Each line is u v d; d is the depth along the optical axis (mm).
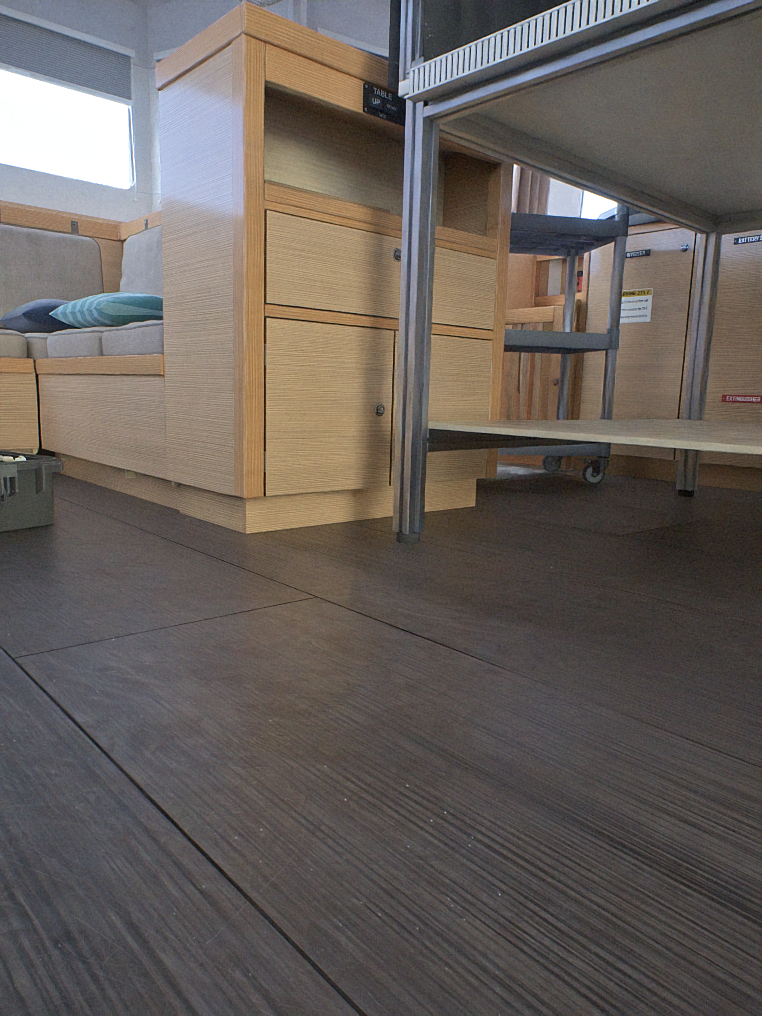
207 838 477
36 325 2375
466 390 1762
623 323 2670
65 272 2814
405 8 1275
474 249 1716
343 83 1408
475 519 1712
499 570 1224
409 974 370
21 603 965
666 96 1269
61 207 2990
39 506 1465
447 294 1674
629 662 817
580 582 1162
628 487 2413
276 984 362
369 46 2943
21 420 2272
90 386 1954
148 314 2068
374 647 840
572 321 2705
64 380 2102
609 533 1587
